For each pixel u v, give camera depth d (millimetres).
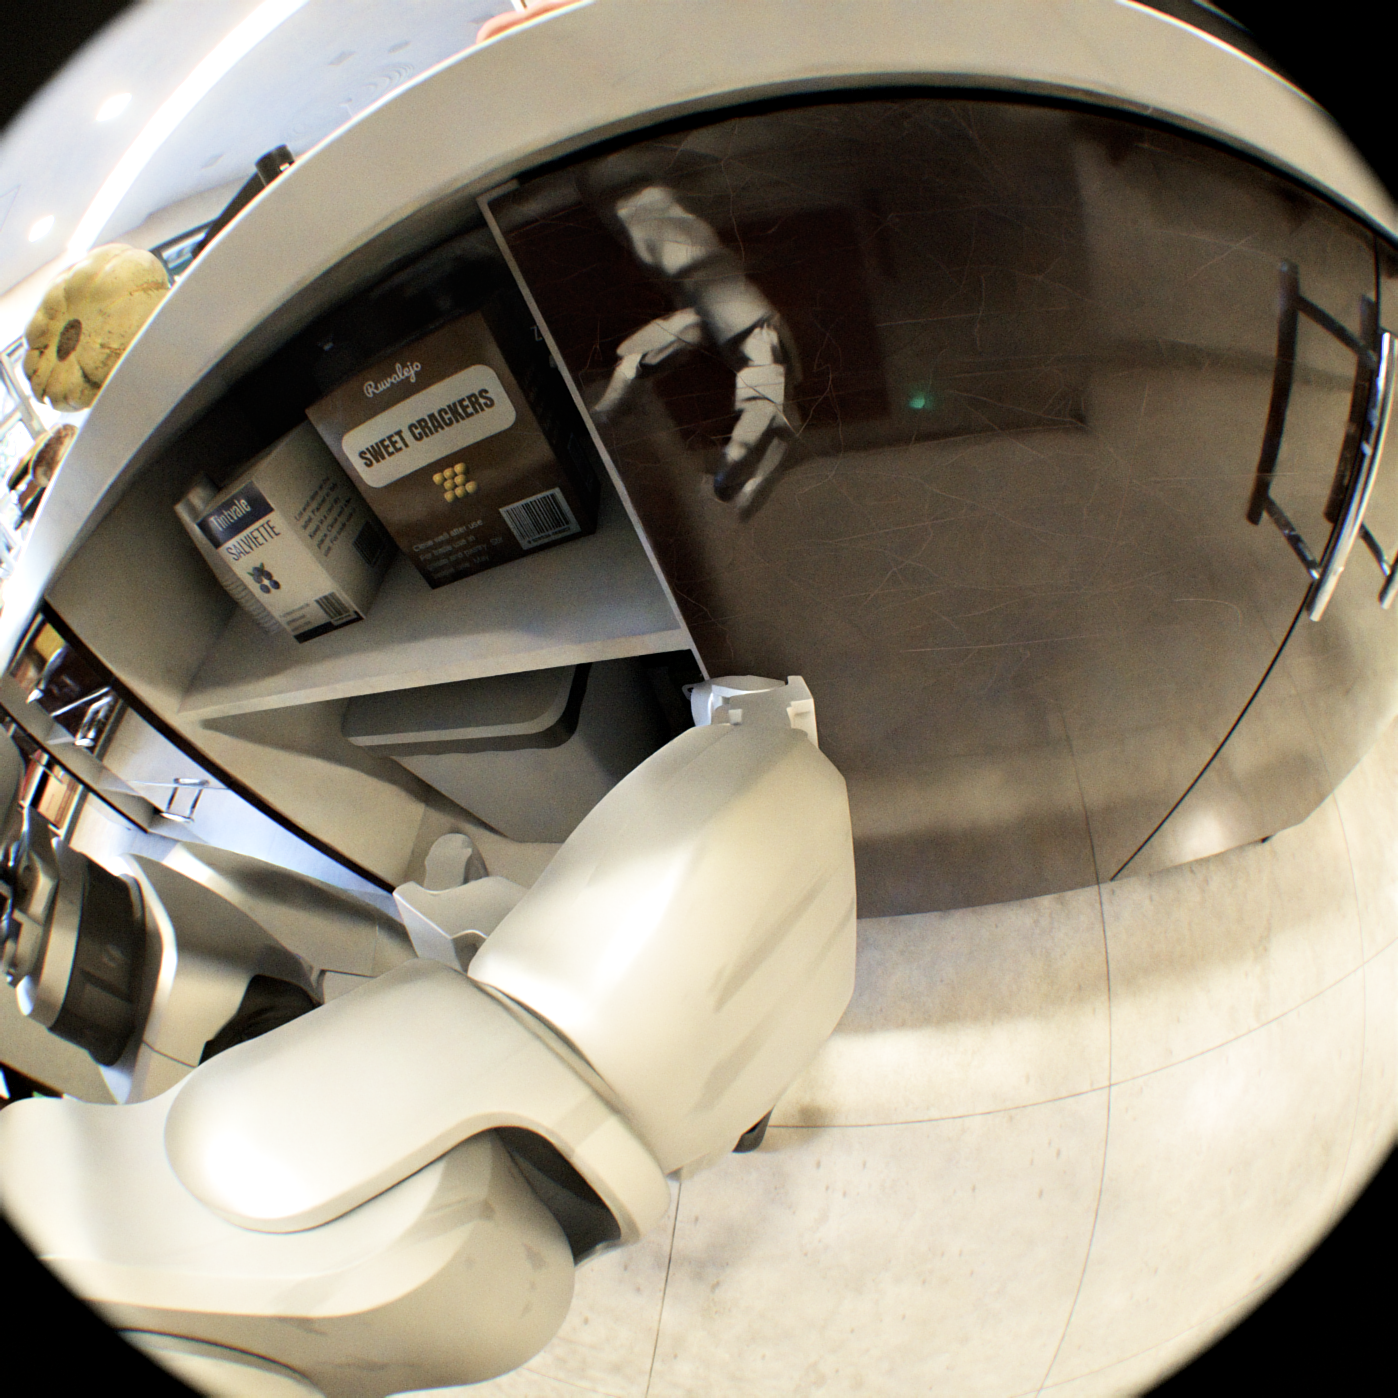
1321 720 271
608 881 85
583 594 389
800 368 180
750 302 163
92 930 113
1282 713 275
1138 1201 310
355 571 469
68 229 1152
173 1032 117
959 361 165
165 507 538
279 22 786
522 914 87
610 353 183
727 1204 548
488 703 557
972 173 110
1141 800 392
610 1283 481
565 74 76
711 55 71
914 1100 576
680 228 144
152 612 524
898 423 190
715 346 177
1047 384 162
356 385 318
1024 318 145
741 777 100
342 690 438
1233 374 125
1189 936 535
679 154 123
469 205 171
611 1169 51
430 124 84
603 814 101
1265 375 117
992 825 437
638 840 90
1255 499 163
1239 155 60
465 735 580
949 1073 583
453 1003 63
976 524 219
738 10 59
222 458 628
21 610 278
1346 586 170
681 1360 355
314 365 607
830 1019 114
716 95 84
